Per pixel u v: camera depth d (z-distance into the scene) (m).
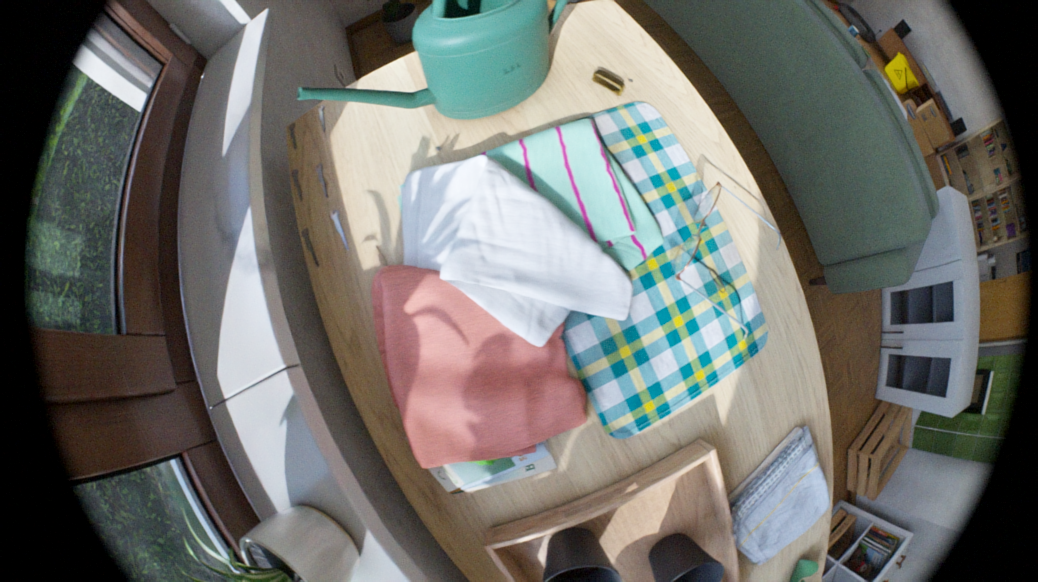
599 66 0.372
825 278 0.947
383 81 0.371
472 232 0.303
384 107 0.364
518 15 0.232
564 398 0.298
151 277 0.179
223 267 0.246
